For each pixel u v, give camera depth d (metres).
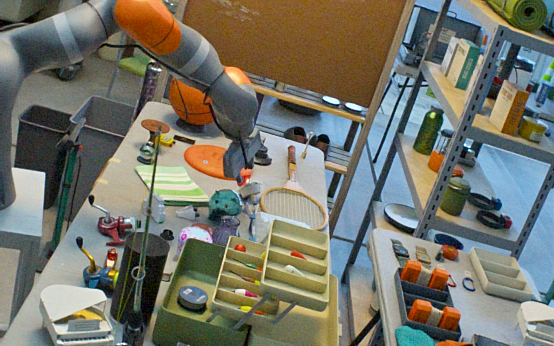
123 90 5.356
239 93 2.137
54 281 1.794
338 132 5.907
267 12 3.037
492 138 2.563
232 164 2.250
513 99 2.563
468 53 2.986
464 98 2.854
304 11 3.031
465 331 2.156
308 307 1.647
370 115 3.170
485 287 2.408
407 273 2.264
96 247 1.991
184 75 2.064
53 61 1.942
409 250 2.546
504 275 2.572
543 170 6.694
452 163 2.599
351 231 4.349
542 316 2.145
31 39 1.928
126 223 2.064
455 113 2.657
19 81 1.920
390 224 3.432
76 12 1.940
